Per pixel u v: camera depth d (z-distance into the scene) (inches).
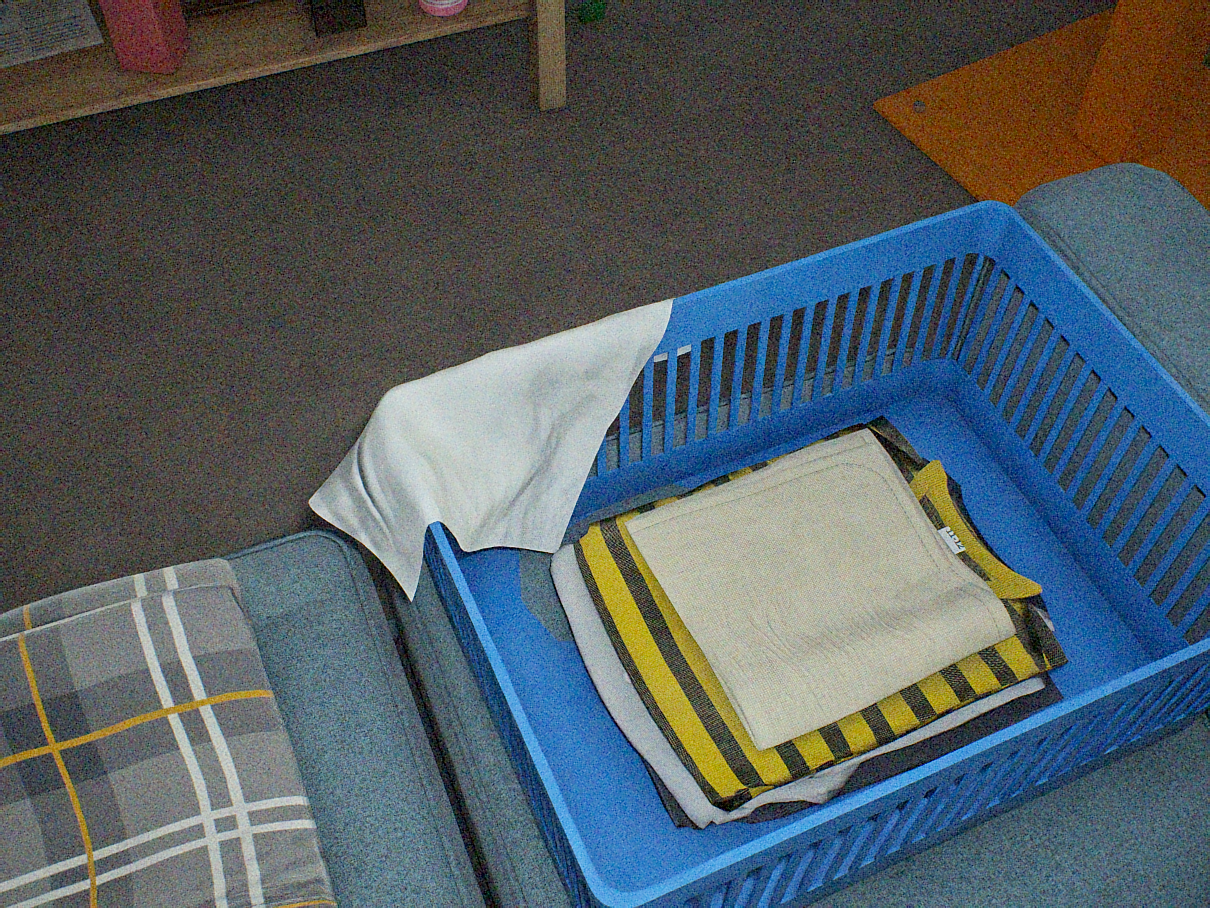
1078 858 33.82
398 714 36.99
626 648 34.13
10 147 76.82
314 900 30.14
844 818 27.26
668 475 40.56
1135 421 35.14
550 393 34.99
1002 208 37.54
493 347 67.59
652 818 34.23
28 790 32.27
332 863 33.65
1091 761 33.85
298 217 73.44
